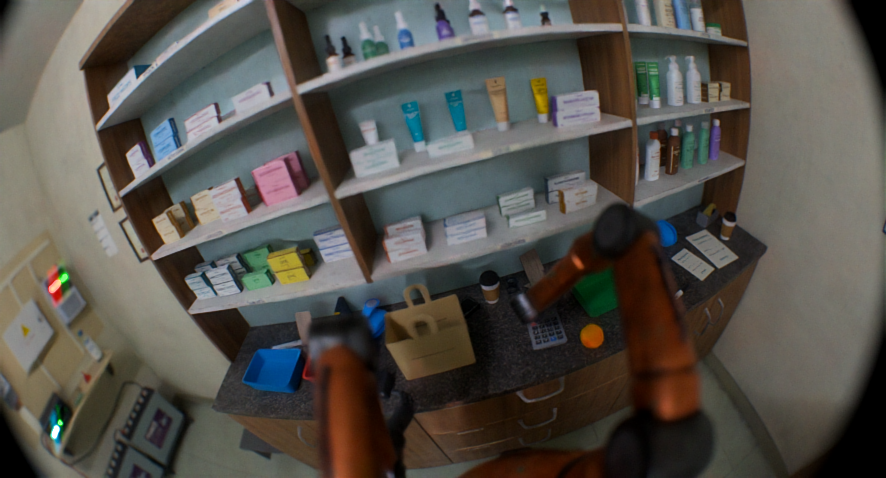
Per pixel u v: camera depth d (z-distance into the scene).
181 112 0.644
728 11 0.436
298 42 0.521
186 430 1.216
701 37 0.446
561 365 0.621
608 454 0.201
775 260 0.525
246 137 0.714
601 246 0.384
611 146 0.682
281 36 0.437
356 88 0.692
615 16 0.460
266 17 0.505
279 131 0.720
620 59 0.515
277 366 0.821
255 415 0.650
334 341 0.342
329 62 0.542
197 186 0.758
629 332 0.279
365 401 0.286
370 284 0.973
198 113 0.528
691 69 0.569
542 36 0.525
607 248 0.369
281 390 0.707
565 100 0.583
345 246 0.790
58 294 0.617
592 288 0.809
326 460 0.204
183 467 0.907
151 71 0.403
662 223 0.839
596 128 0.565
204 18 0.530
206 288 0.755
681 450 0.129
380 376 0.684
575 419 0.861
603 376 0.702
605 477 0.185
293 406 0.669
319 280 0.731
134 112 0.540
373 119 0.681
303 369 0.802
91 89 0.371
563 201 0.698
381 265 0.728
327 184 0.581
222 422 1.338
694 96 0.595
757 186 0.606
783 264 0.478
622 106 0.577
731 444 0.461
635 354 0.254
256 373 0.779
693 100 0.605
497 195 0.780
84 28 0.361
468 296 0.958
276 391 0.717
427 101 0.723
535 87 0.657
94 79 0.375
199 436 1.191
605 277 0.827
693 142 0.675
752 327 0.632
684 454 0.125
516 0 0.607
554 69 0.698
